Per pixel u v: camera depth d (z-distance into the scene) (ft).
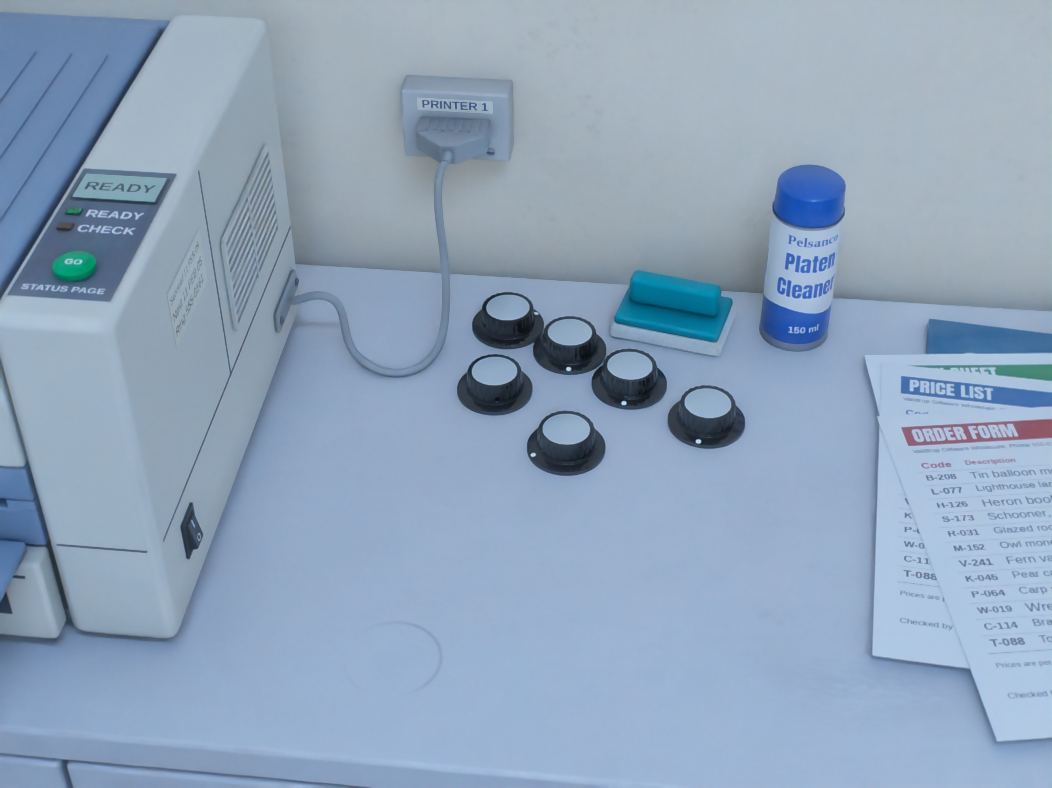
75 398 2.957
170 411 3.211
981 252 4.352
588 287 4.371
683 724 3.238
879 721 3.242
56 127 3.355
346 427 3.936
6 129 3.350
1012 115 4.083
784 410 3.976
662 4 3.999
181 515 3.331
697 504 3.723
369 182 4.431
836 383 4.055
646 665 3.356
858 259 4.411
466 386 4.020
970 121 4.107
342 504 3.729
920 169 4.212
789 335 4.127
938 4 3.917
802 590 3.516
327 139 4.359
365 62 4.196
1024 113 4.076
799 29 4.000
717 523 3.675
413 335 4.213
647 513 3.701
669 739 3.210
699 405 3.886
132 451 3.036
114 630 3.364
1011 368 4.057
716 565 3.574
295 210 4.519
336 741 3.210
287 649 3.394
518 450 3.869
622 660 3.367
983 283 4.414
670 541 3.632
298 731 3.230
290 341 4.197
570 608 3.479
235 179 3.555
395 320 4.263
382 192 4.447
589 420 3.850
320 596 3.509
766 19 3.993
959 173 4.206
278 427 3.937
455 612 3.472
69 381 2.932
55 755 3.277
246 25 3.695
